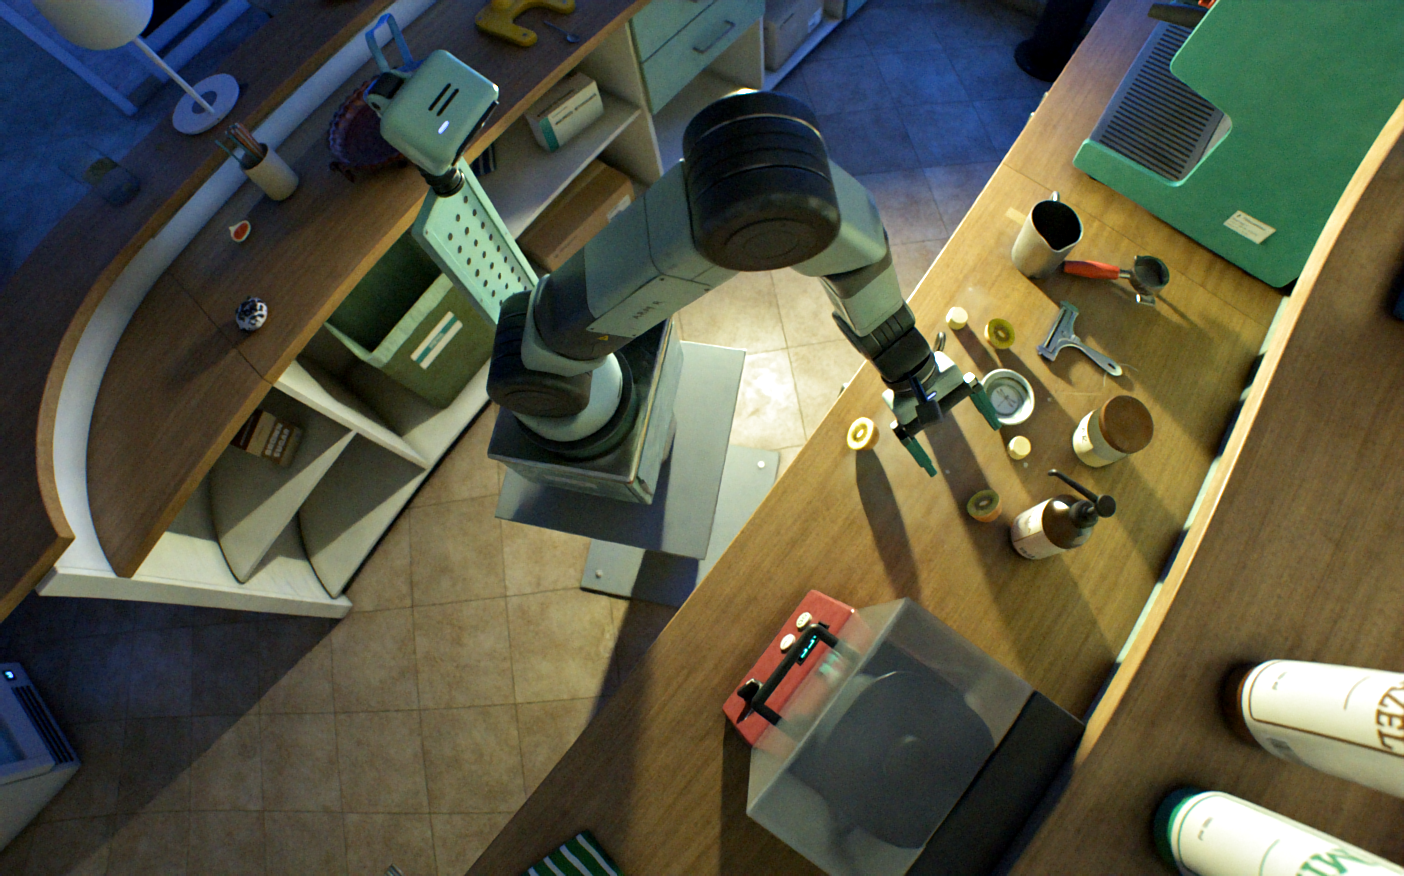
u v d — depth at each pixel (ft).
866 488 3.174
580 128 5.670
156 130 4.176
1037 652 2.824
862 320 1.959
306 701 6.136
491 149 5.740
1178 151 3.205
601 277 1.658
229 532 4.954
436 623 6.229
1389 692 0.969
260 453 4.680
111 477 3.822
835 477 3.210
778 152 1.199
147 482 3.762
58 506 3.319
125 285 4.121
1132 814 1.280
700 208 1.277
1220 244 3.112
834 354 6.549
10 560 3.161
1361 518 1.397
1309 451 1.464
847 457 3.232
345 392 6.236
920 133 7.276
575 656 5.977
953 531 3.054
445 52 1.506
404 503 6.325
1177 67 2.551
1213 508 1.468
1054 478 3.057
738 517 6.137
